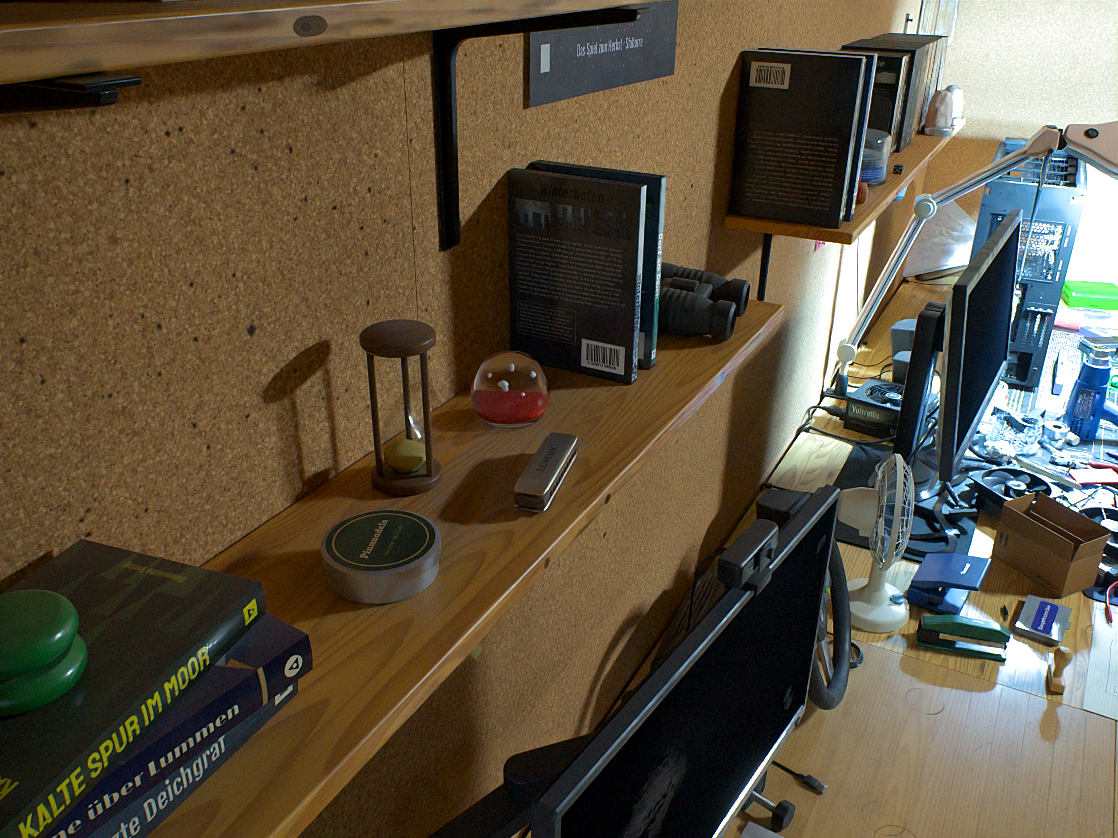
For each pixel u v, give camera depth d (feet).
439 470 2.508
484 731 3.741
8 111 1.165
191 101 1.883
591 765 2.279
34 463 1.753
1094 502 6.497
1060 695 5.108
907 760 4.690
